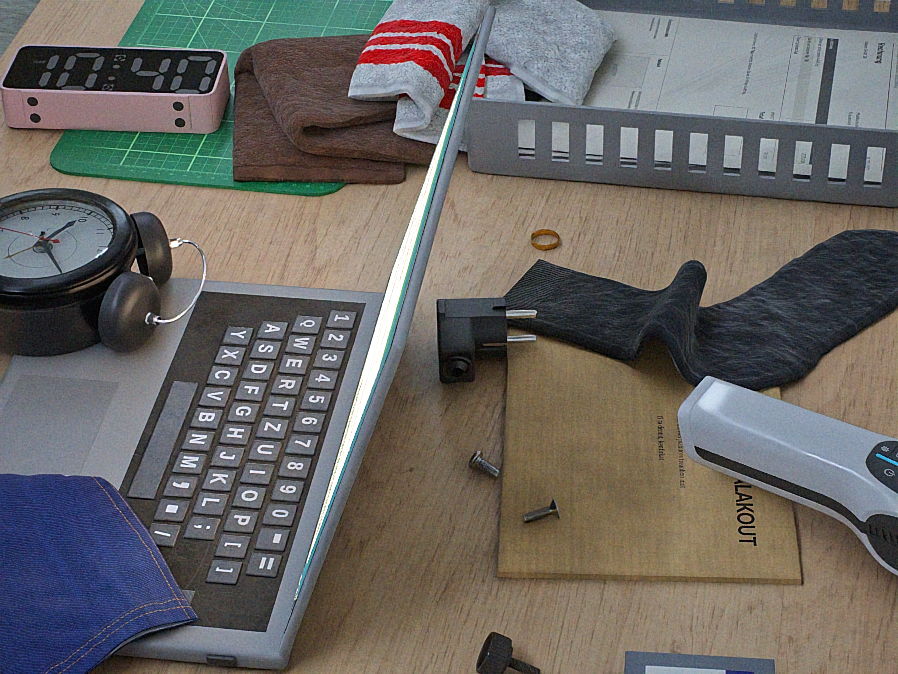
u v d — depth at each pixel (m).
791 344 1.335
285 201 1.490
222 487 1.223
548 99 1.571
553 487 1.238
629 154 1.509
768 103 1.561
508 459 1.258
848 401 1.302
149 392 1.296
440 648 1.142
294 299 1.370
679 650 1.137
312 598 1.174
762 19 1.672
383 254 1.436
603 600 1.168
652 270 1.416
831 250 1.419
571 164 1.492
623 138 1.526
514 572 1.181
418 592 1.176
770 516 1.214
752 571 1.179
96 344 1.336
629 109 1.456
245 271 1.423
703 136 1.526
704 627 1.151
